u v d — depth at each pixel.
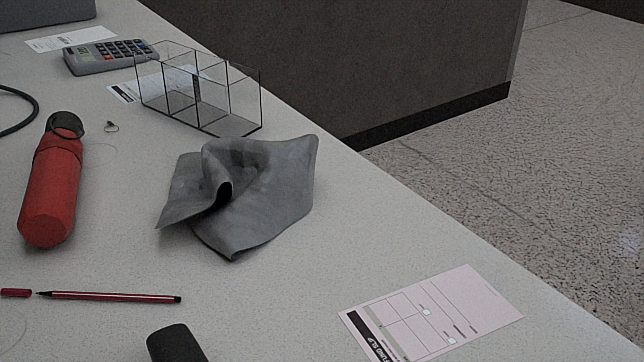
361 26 2.226
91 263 0.567
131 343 0.484
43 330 0.495
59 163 0.628
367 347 0.484
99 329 0.497
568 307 0.527
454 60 2.652
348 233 0.612
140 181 0.689
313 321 0.508
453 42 2.589
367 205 0.655
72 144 0.674
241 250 0.584
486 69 2.829
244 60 1.986
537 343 0.491
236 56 1.960
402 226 0.624
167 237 0.602
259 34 1.973
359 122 2.471
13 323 0.501
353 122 2.450
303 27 2.067
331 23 2.133
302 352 0.479
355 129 2.477
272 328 0.500
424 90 2.626
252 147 0.628
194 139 0.777
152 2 1.706
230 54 1.943
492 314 0.518
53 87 0.908
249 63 2.004
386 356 0.477
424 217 0.638
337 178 0.701
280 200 0.610
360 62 2.311
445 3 2.441
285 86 2.144
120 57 0.974
